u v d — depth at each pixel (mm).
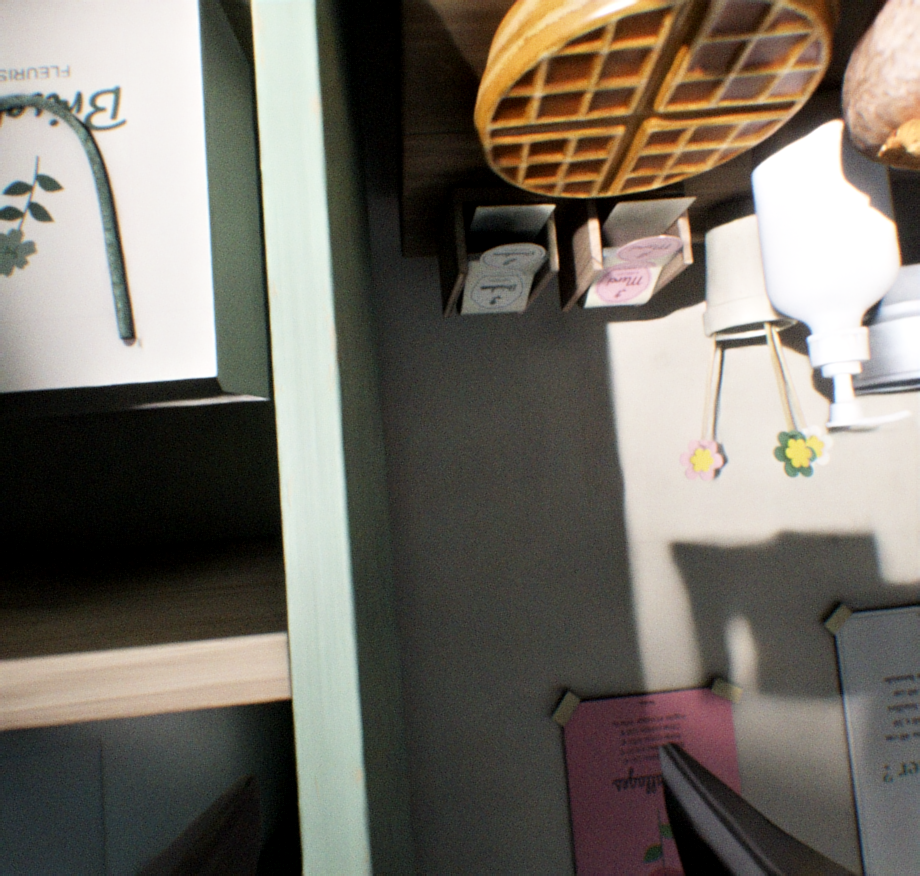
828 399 659
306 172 183
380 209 636
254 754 277
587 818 600
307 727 170
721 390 650
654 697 615
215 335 298
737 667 627
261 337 373
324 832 169
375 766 202
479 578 613
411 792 592
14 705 170
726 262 515
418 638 604
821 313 372
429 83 330
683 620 627
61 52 299
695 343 652
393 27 653
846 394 373
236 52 376
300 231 182
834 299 361
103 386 374
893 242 353
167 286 291
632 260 464
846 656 634
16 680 170
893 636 640
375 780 198
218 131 350
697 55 270
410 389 623
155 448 552
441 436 622
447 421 624
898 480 658
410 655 602
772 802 619
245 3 340
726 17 247
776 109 319
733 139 344
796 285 367
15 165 295
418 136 381
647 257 460
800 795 622
